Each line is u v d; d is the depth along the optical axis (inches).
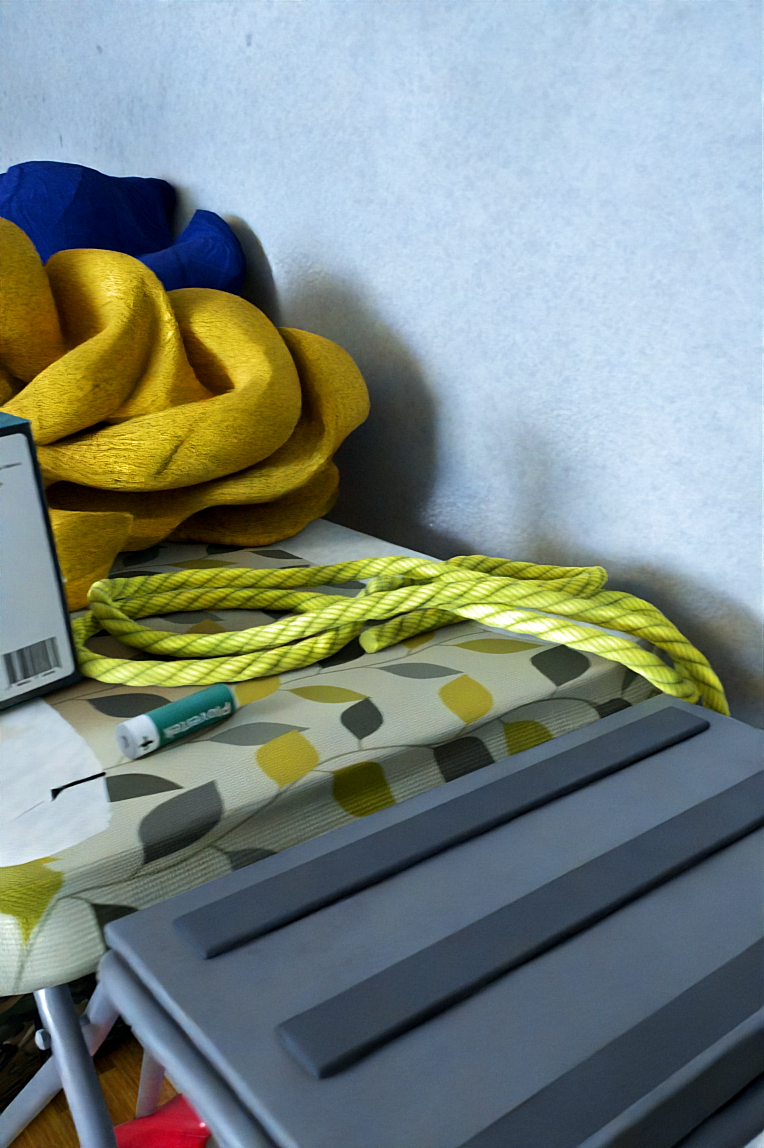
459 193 26.27
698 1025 11.06
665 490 23.07
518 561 27.27
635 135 21.84
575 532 25.46
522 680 18.55
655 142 21.50
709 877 13.85
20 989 13.28
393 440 30.43
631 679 19.67
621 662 19.16
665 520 23.24
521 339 25.59
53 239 32.37
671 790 16.02
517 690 18.17
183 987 11.96
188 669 18.11
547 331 24.87
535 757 17.08
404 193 27.90
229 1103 10.50
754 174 19.92
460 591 19.67
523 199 24.63
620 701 19.45
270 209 33.05
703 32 20.16
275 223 32.99
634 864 13.89
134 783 15.29
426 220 27.43
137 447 23.50
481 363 26.87
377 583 20.64
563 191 23.64
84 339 26.70
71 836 14.02
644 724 17.82
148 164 38.78
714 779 16.32
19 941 13.28
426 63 26.27
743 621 22.15
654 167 21.63
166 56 36.20
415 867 14.16
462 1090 10.46
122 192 35.60
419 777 16.78
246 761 15.77
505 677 18.65
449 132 26.12
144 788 15.14
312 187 31.07
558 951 12.47
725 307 20.98
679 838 14.47
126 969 12.47
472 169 25.75
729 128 20.14
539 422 25.67
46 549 17.41
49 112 44.81
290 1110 10.25
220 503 25.22
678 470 22.69
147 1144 47.97
